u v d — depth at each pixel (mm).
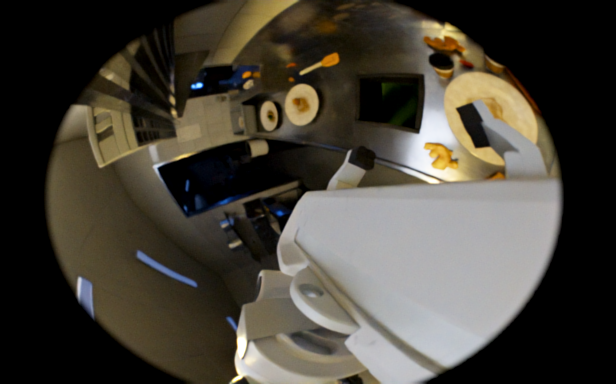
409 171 389
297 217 129
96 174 375
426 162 338
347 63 298
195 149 1332
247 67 572
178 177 3766
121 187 815
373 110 633
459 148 227
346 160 105
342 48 245
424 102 232
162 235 1472
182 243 1812
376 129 420
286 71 526
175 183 3241
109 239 416
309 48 311
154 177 1140
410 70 179
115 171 700
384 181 1392
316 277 60
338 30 137
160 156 1080
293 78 533
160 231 1463
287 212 2026
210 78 2749
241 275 2942
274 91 673
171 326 358
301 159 2416
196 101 972
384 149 440
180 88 274
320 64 364
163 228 1486
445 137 248
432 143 277
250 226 2593
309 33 174
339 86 405
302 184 2785
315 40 231
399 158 411
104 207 468
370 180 1537
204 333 595
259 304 60
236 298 2329
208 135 1335
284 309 56
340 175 106
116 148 84
